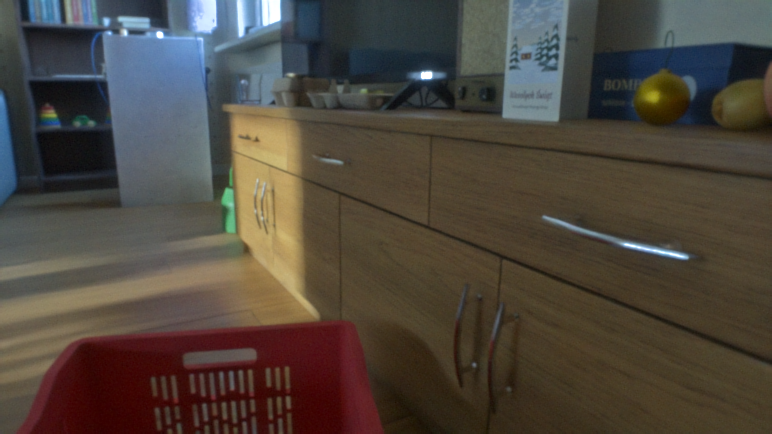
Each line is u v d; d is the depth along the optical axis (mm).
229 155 3574
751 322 347
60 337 1135
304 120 1066
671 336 402
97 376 694
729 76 485
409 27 987
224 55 3406
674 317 398
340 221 957
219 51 3071
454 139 623
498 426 610
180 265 1638
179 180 2560
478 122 559
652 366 420
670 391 408
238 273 1569
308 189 1086
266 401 751
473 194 603
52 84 2939
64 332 1160
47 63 2903
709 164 348
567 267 490
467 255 627
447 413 707
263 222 1313
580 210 468
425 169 686
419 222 715
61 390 610
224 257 1724
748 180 339
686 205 380
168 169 2526
